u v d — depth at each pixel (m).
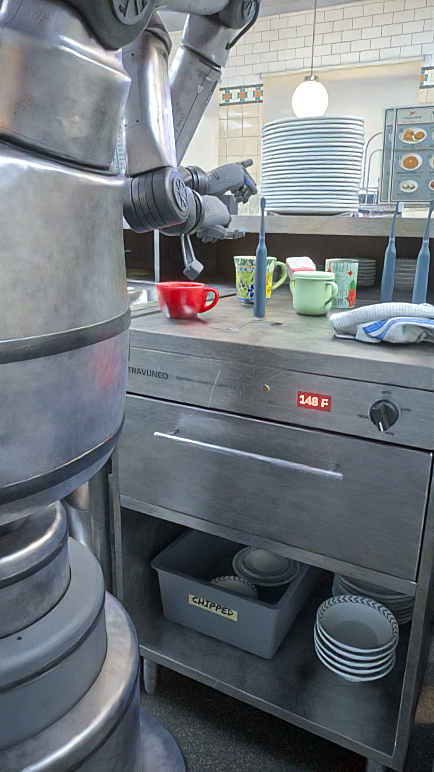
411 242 1.717
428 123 1.555
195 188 0.916
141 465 1.072
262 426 0.924
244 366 0.917
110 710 0.677
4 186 0.457
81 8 0.463
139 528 1.212
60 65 0.468
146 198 0.664
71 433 0.556
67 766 0.624
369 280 1.680
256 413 0.928
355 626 1.162
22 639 0.631
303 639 1.237
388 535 0.863
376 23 4.219
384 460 0.837
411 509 0.836
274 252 1.935
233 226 1.577
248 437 0.942
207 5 0.665
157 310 1.219
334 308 1.294
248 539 1.000
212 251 2.017
